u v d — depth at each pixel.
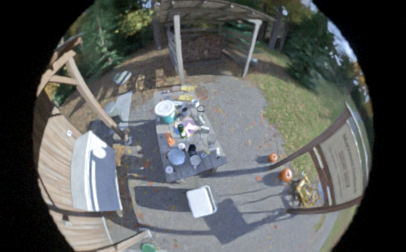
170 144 1.022
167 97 1.415
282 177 1.538
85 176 0.734
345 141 0.332
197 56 3.571
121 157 1.745
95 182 0.901
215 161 0.995
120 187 1.450
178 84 2.847
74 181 0.625
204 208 1.147
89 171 0.853
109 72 4.023
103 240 0.592
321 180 0.673
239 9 1.136
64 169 0.554
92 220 0.697
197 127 1.174
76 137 1.047
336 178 0.421
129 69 3.757
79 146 0.910
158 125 1.178
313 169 1.637
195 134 1.132
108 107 1.689
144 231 1.058
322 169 0.684
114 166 1.559
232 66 3.621
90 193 0.705
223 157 1.016
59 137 0.548
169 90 1.496
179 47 1.816
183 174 0.926
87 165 0.825
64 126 0.697
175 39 1.613
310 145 0.838
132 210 1.279
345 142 0.333
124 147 1.853
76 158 0.806
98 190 0.895
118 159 1.714
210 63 3.601
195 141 1.092
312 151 0.843
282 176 1.539
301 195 1.267
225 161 0.996
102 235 0.670
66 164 0.639
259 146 1.954
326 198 0.514
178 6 1.038
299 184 1.418
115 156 1.700
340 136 0.403
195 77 3.055
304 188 1.364
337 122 0.416
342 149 0.376
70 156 0.795
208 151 1.024
